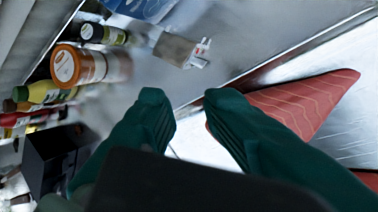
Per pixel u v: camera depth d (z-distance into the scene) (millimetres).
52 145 430
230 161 210
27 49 489
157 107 106
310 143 167
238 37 219
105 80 384
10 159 768
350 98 153
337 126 157
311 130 165
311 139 167
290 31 187
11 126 494
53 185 397
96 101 399
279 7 195
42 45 516
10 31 374
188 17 266
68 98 457
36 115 525
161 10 278
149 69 307
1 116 485
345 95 155
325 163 55
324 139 161
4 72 559
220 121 85
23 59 539
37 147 415
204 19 250
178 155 253
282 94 176
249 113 84
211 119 97
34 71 485
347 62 156
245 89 204
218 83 230
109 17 394
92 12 371
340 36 158
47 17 411
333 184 50
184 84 261
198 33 254
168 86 279
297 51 173
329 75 160
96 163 78
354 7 159
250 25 211
